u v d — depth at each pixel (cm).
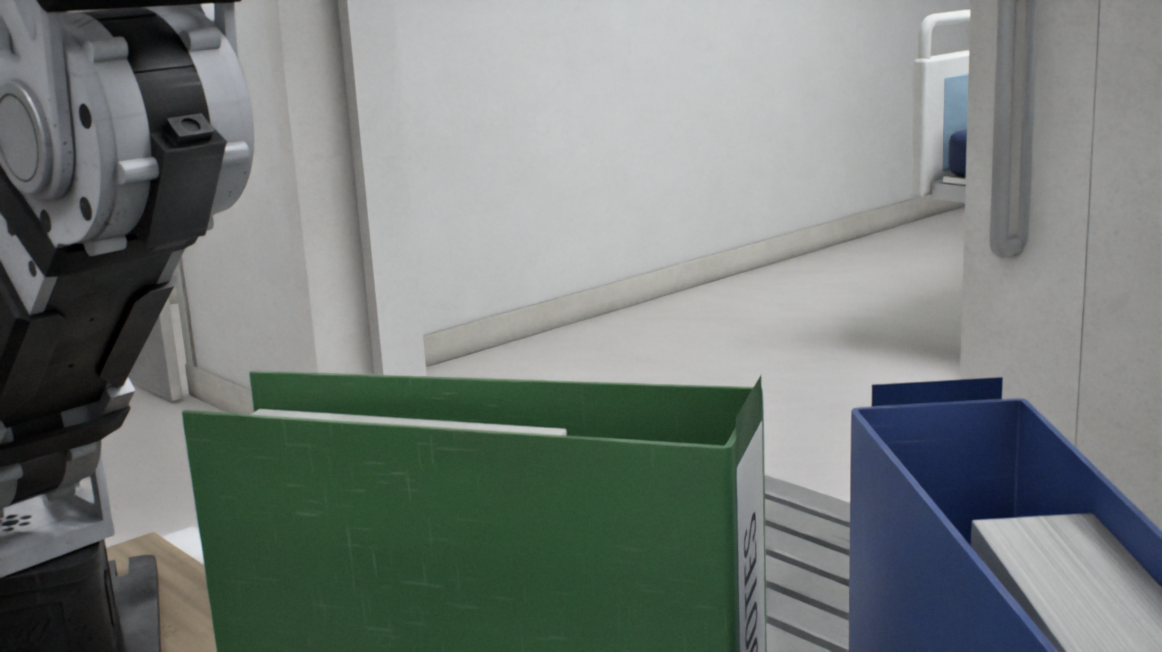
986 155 166.6
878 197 557.8
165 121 47.2
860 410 44.4
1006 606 31.5
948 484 45.3
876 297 462.1
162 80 47.3
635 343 424.3
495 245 423.1
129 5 46.5
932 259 510.0
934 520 36.4
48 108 46.0
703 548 42.9
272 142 327.3
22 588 65.1
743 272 505.2
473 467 44.6
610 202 453.7
